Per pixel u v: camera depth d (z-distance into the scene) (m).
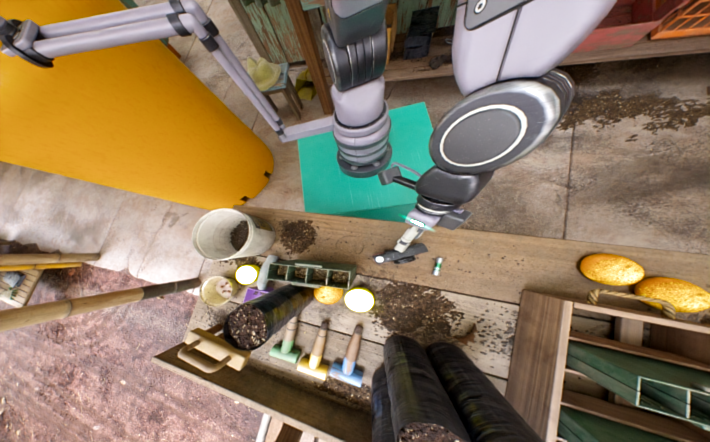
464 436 0.168
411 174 0.559
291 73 1.415
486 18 0.064
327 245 0.425
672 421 0.233
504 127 0.080
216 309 0.461
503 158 0.092
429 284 0.359
